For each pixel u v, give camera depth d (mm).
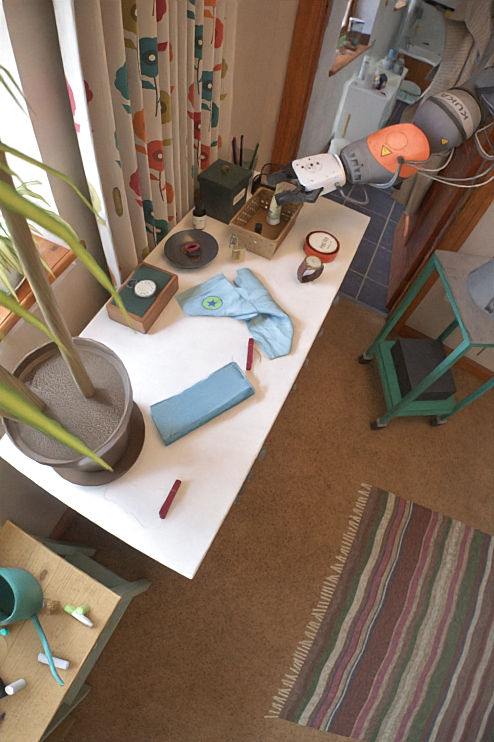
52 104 542
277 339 849
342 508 1624
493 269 1074
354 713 1198
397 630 1378
